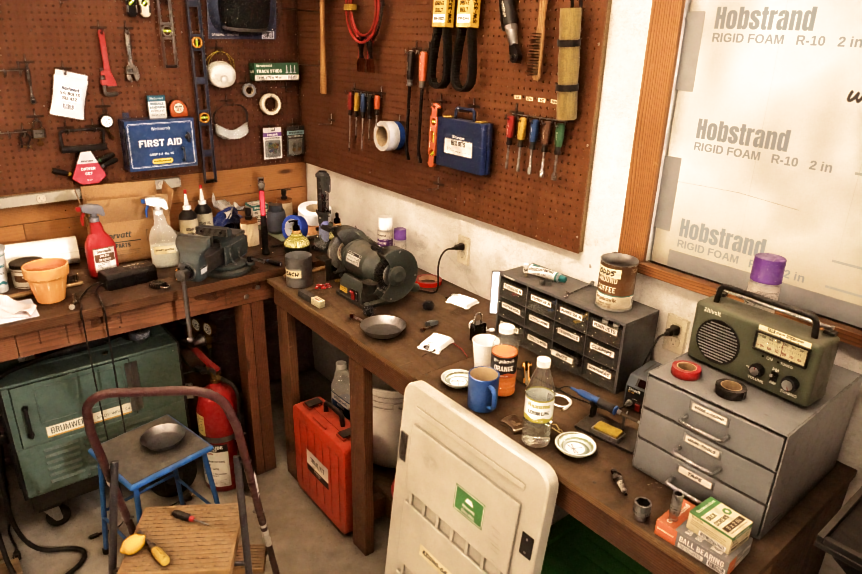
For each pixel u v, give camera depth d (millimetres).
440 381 1791
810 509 1327
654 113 1664
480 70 2118
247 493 2681
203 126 2870
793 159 1445
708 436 1234
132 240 2526
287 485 2737
